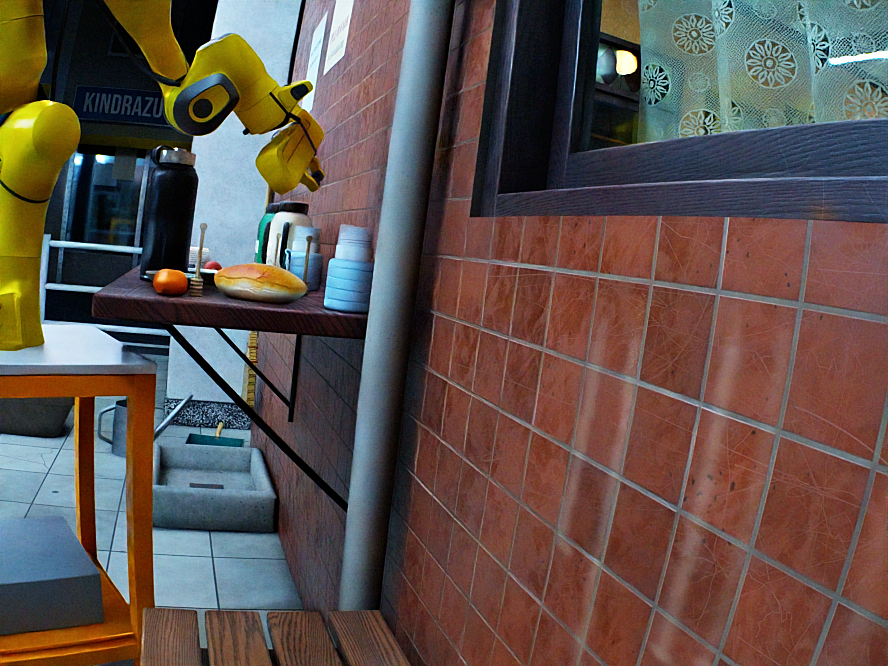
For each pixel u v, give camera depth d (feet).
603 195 1.963
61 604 3.242
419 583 2.983
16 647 2.942
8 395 2.771
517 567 2.170
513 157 2.665
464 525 2.587
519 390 2.271
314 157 3.944
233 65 3.362
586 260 1.947
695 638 1.365
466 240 2.790
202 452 8.024
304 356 6.004
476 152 2.759
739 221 1.372
